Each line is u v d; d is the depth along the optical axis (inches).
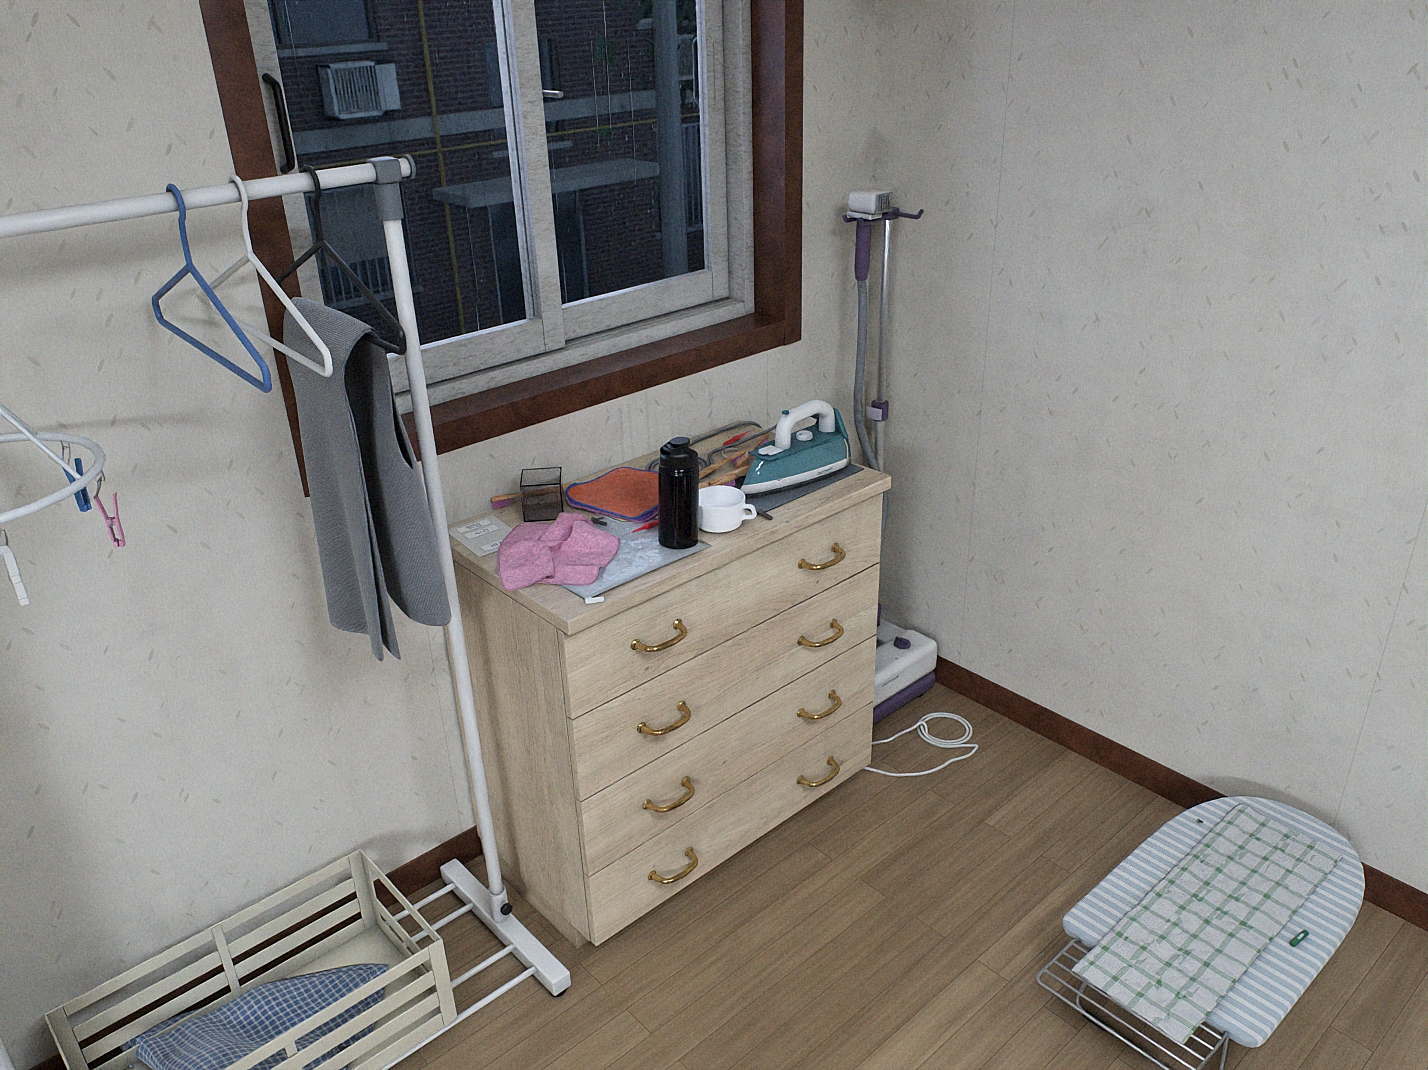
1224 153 79.16
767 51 92.23
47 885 72.38
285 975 83.43
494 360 87.33
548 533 80.35
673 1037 80.06
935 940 87.20
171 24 61.37
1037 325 95.18
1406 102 69.94
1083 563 99.60
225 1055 73.43
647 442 95.02
